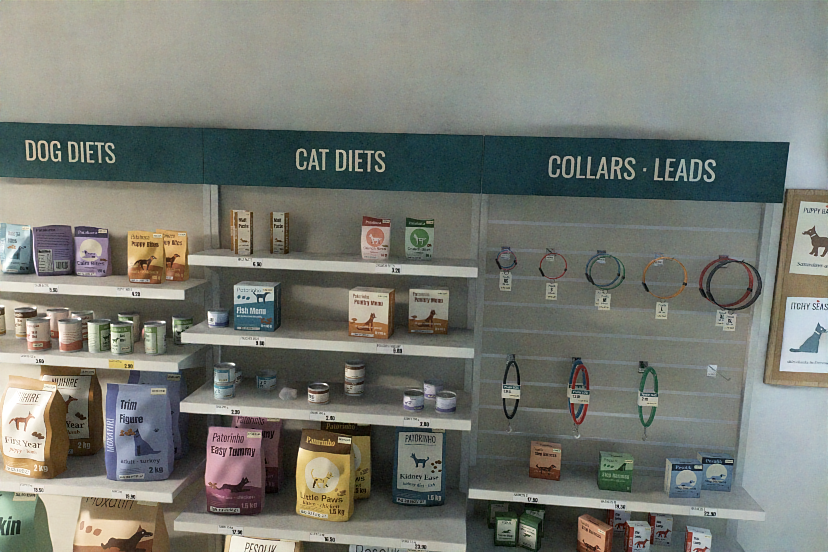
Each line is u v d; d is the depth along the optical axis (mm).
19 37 2311
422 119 2220
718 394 2239
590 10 2118
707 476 2203
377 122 2236
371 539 2046
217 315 2158
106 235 2310
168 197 2321
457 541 2032
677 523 2321
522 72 2167
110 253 2334
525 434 2325
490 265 2248
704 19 2091
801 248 2144
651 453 2292
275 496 2282
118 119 2321
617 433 2293
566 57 2147
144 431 2134
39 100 2338
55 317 2310
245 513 2147
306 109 2252
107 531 2271
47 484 2126
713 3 2081
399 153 2144
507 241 2230
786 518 2305
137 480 2157
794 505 2296
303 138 2166
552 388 2292
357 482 2267
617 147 2076
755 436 2273
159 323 2180
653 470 2301
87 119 2331
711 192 2069
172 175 2227
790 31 2072
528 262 2234
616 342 2246
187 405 2103
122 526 2265
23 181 2363
